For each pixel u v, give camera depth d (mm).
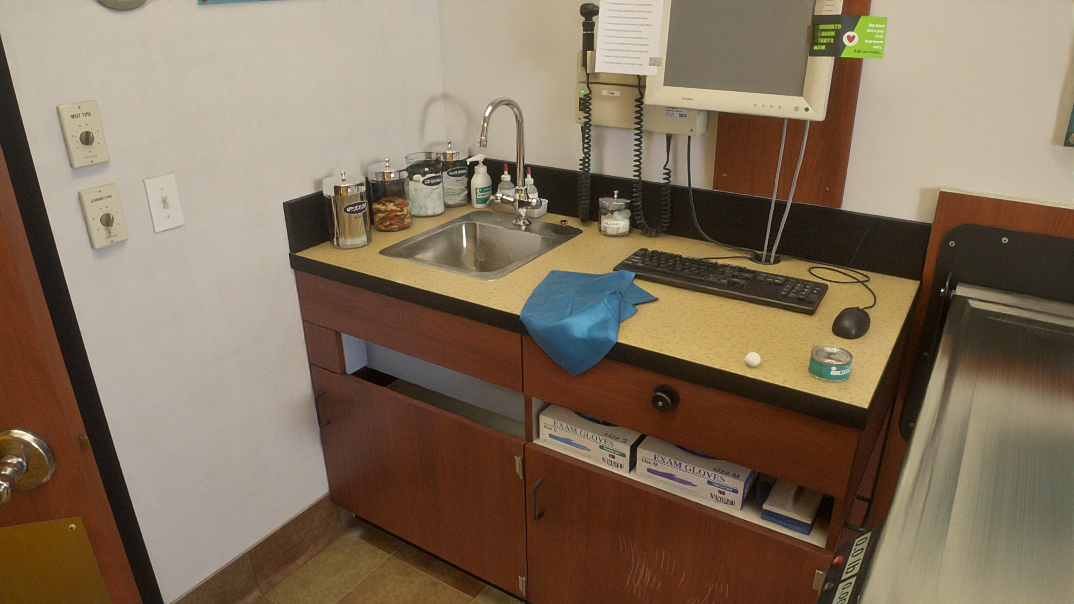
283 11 1658
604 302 1427
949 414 1104
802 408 1197
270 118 1693
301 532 2064
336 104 1850
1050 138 1390
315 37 1749
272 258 1786
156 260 1530
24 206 1277
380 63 1944
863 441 1264
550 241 1875
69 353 1401
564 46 1907
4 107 1215
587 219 1965
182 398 1653
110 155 1400
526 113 2044
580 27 1863
